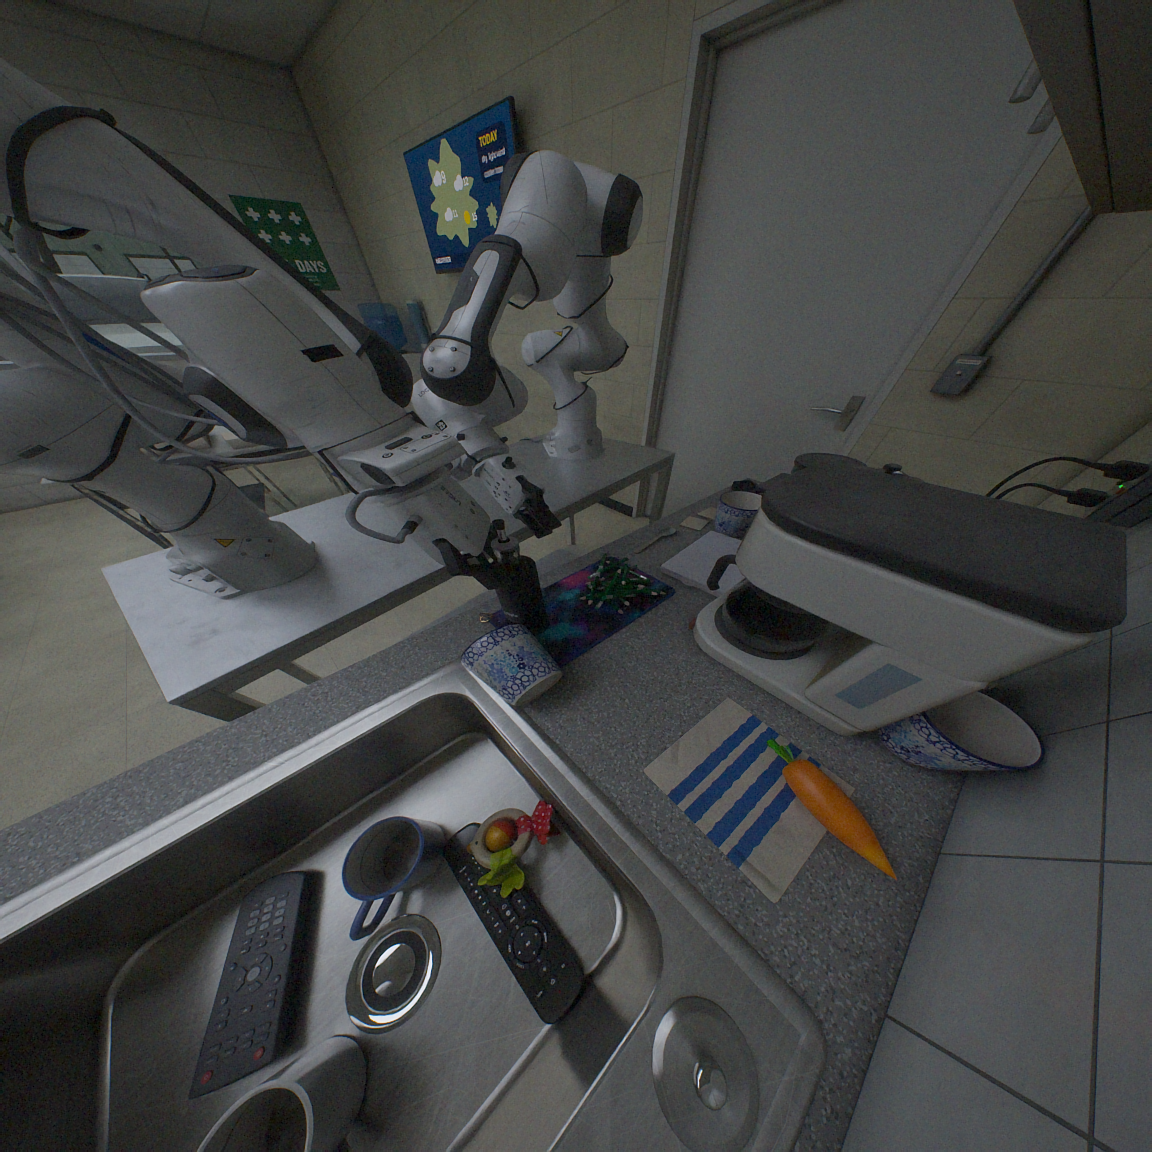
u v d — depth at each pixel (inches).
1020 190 30.29
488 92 55.33
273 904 15.38
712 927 11.30
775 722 16.92
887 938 11.19
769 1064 9.30
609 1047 9.82
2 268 10.44
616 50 42.44
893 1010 9.88
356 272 110.36
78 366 14.54
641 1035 9.67
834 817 12.70
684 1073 9.05
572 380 34.83
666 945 11.03
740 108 40.35
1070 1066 6.62
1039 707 14.66
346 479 11.68
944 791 14.54
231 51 76.87
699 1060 8.96
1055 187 29.18
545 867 17.00
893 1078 8.64
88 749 45.65
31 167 8.56
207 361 8.90
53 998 12.70
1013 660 9.49
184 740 46.57
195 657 18.63
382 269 106.24
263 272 8.66
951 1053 8.14
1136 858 8.26
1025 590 8.63
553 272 19.07
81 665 56.15
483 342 17.41
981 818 12.60
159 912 14.62
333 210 99.77
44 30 65.16
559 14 44.05
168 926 15.33
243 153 85.53
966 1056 7.90
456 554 13.67
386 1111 11.89
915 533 10.73
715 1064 8.84
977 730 14.87
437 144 64.11
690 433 70.19
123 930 13.95
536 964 13.96
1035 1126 6.40
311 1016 13.47
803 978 10.54
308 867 17.01
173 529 19.09
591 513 96.01
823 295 44.89
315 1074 11.05
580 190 18.16
